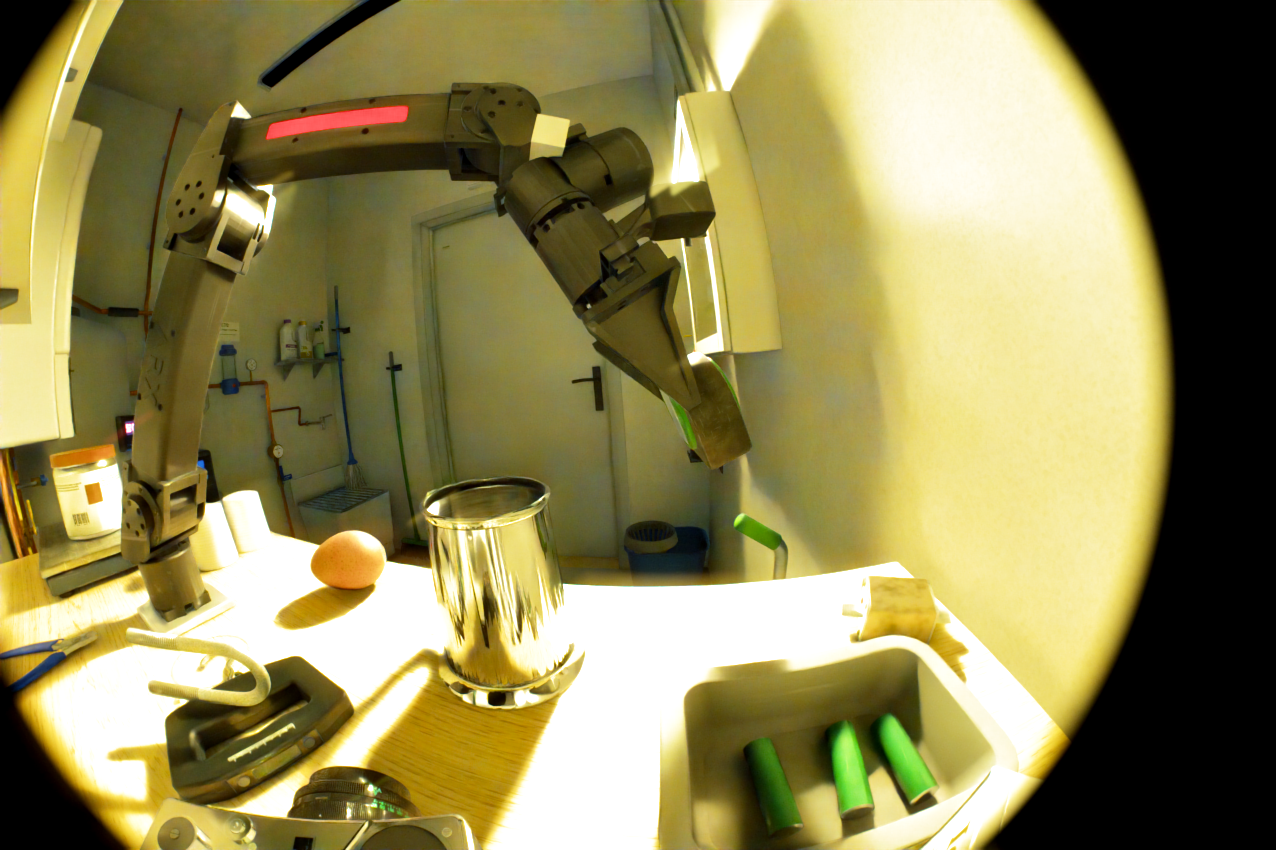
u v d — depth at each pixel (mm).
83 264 700
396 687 182
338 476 2214
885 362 280
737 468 1042
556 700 174
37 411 268
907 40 119
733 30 421
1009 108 69
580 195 232
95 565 198
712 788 98
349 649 215
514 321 1979
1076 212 52
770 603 230
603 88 1610
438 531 181
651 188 224
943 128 130
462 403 2110
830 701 117
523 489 243
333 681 179
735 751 115
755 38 361
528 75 1520
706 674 140
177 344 191
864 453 329
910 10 98
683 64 851
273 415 1786
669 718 118
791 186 429
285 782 94
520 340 1979
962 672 95
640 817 93
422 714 161
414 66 1317
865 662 116
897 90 158
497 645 174
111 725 68
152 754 69
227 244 215
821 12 196
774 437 676
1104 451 51
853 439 355
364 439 2218
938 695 76
